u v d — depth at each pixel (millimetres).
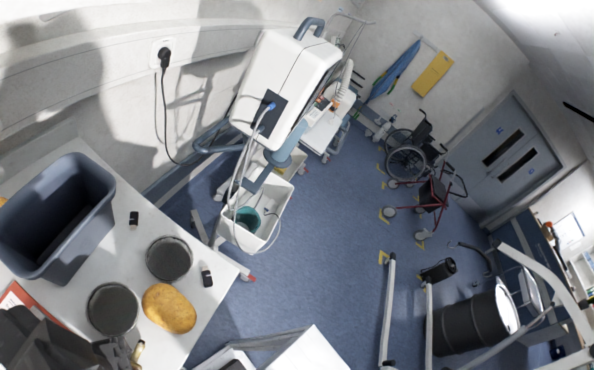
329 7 1605
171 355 300
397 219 2562
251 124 475
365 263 1884
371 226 2240
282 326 1233
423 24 2467
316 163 2449
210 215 1474
